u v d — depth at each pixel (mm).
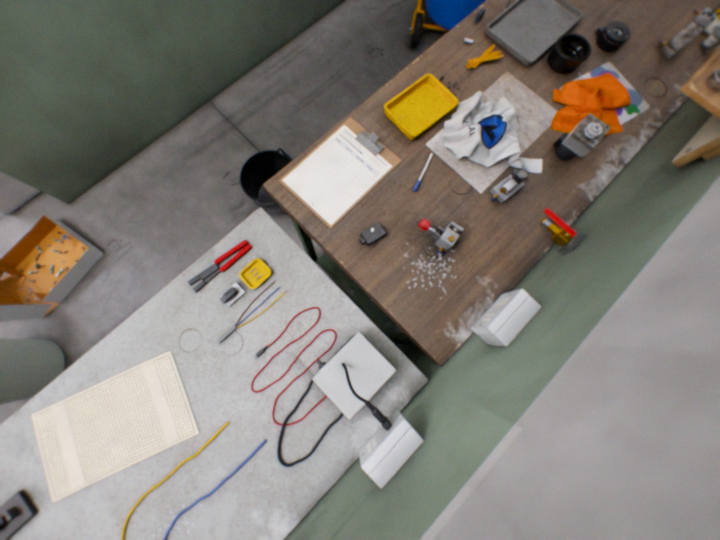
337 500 661
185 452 750
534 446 353
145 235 1795
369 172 921
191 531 715
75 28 1280
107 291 1719
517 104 989
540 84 1009
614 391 327
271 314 827
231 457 751
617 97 990
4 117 1324
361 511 544
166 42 1565
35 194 1815
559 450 322
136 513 720
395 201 907
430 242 882
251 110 1992
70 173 1697
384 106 942
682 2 1101
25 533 706
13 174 1504
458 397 600
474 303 847
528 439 369
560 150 930
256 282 841
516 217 906
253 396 782
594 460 284
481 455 412
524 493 314
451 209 906
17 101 1316
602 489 258
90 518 716
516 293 638
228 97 2009
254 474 744
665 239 475
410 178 924
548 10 1072
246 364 798
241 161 1912
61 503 721
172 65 1669
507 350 595
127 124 1726
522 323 618
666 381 290
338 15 2176
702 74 541
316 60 2089
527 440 369
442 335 826
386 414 780
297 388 788
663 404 275
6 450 742
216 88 1968
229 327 817
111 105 1595
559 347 468
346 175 917
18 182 1704
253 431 764
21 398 1484
